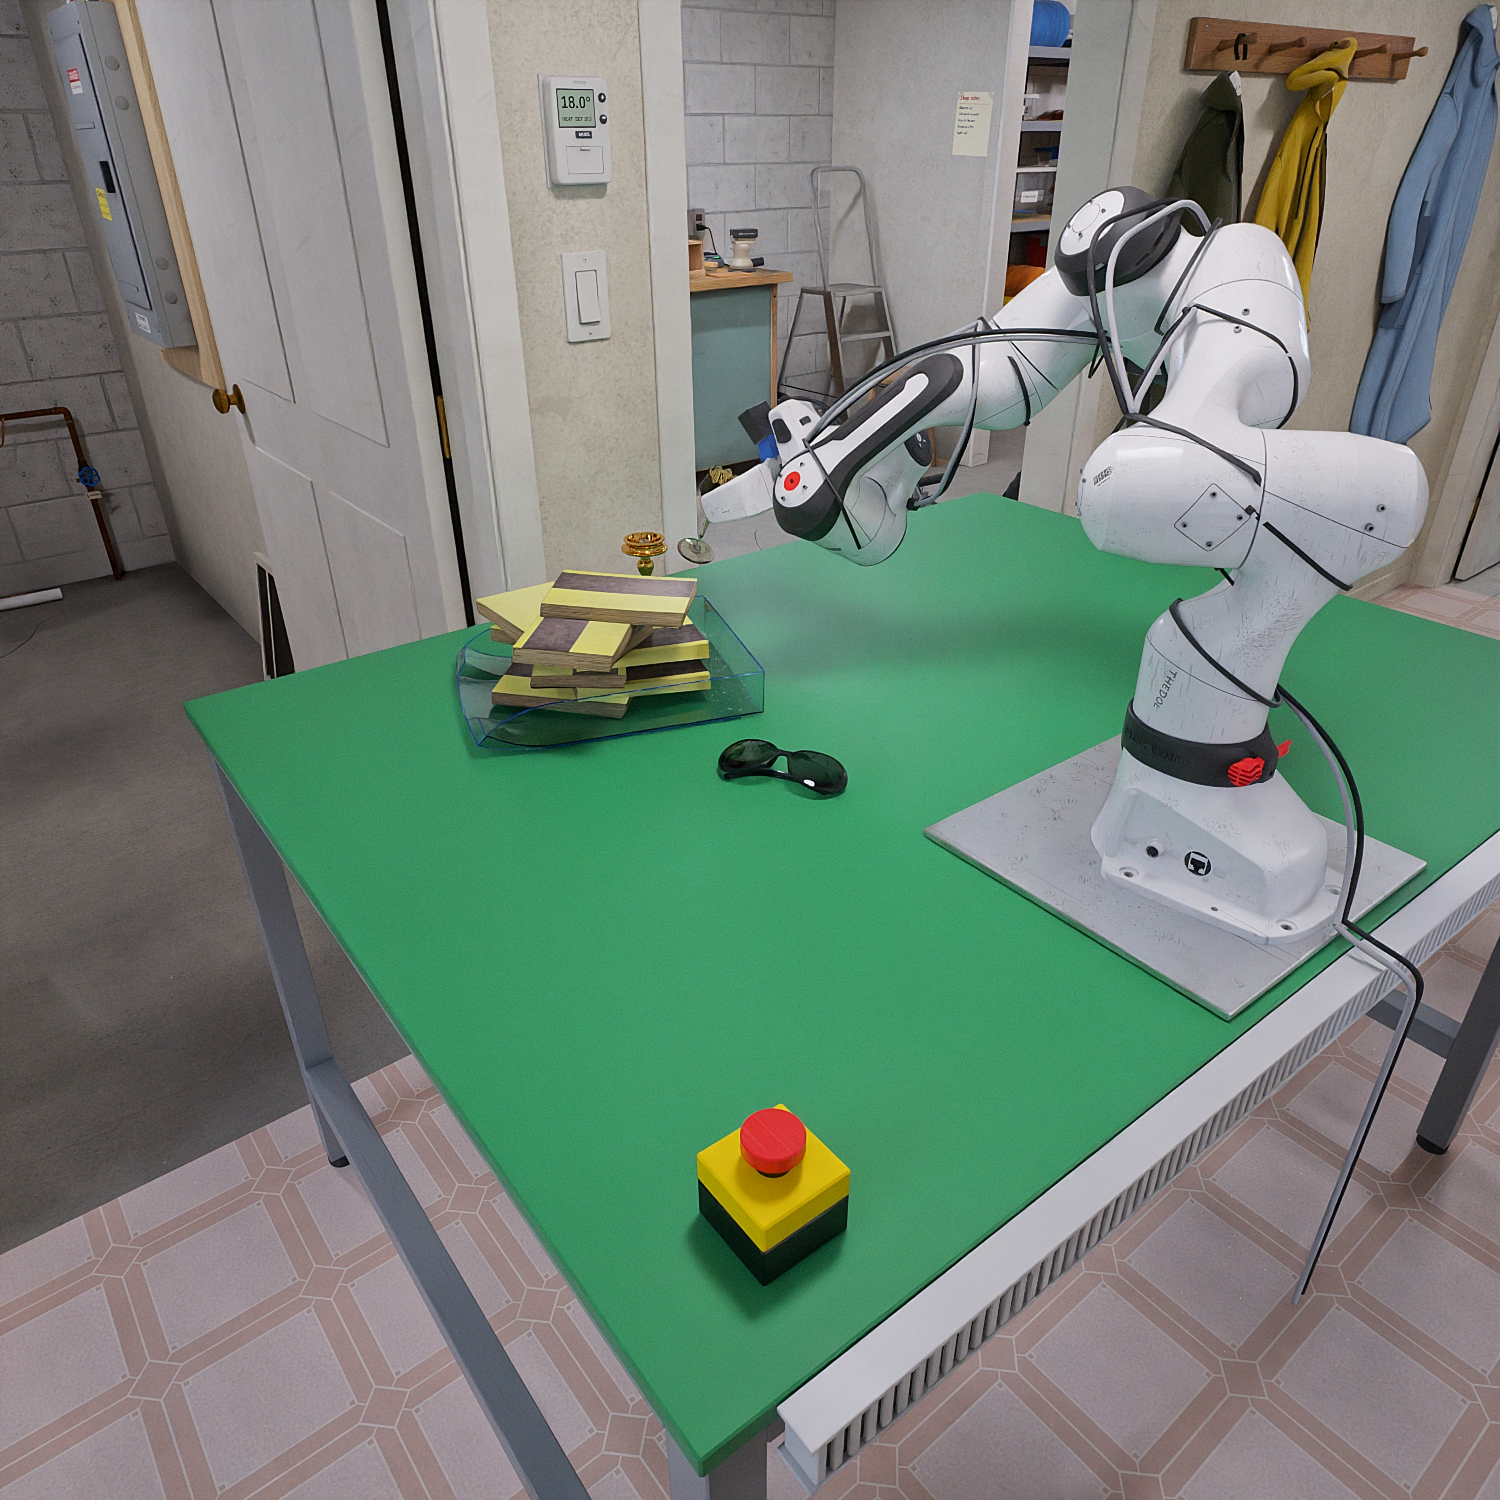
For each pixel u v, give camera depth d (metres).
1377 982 0.897
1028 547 1.801
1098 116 2.061
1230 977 0.864
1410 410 3.083
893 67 4.925
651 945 0.919
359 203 1.473
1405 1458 1.316
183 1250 1.580
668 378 1.633
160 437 3.702
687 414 1.679
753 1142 0.640
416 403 1.551
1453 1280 1.520
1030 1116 0.755
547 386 1.527
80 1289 1.528
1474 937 2.166
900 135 5.012
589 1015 0.846
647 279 1.560
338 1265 1.557
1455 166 2.806
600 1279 0.650
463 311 1.425
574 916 0.955
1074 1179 0.712
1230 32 2.123
